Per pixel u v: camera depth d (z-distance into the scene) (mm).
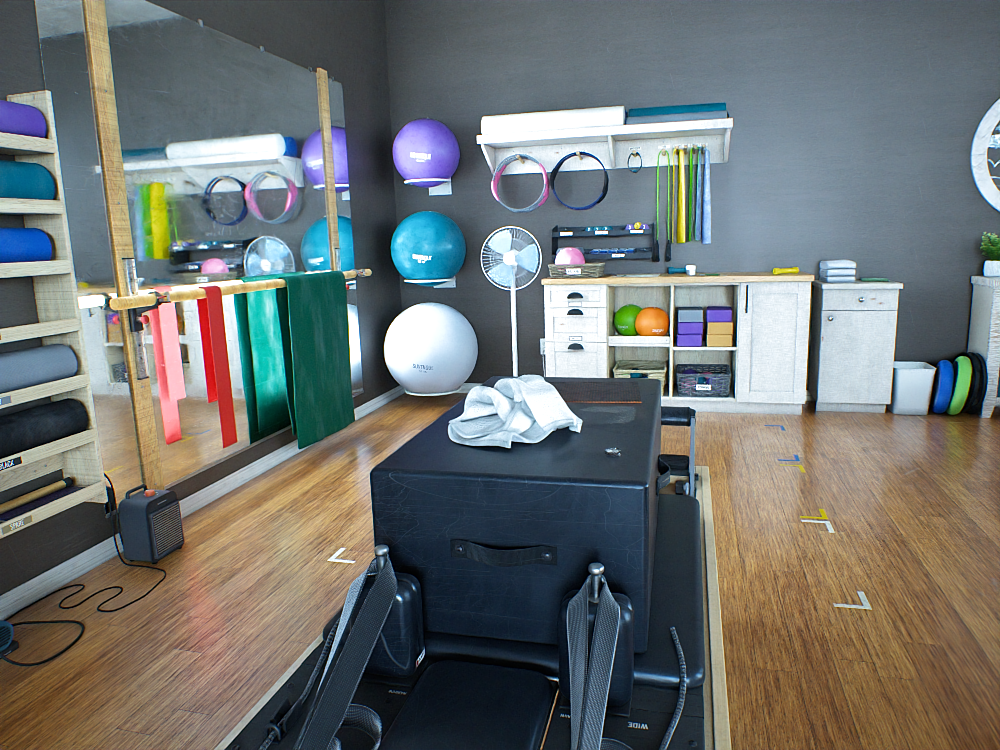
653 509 1173
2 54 2126
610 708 939
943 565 2314
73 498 2224
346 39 4309
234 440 3066
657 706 947
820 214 4401
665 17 4402
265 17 3476
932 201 4227
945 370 4083
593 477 994
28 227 2217
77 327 2229
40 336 2099
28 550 2255
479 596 1061
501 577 1045
